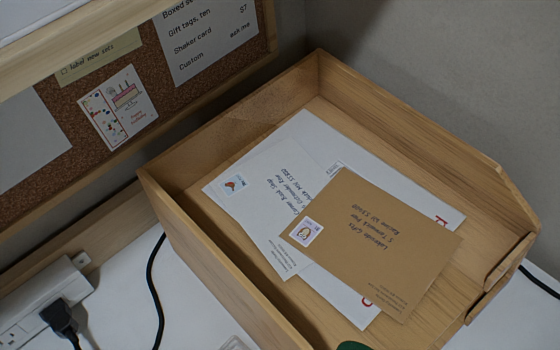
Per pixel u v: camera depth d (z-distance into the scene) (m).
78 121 0.532
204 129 0.556
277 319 0.425
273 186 0.579
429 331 0.478
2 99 0.225
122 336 0.596
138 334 0.596
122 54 0.522
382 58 0.636
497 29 0.488
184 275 0.637
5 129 0.479
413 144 0.576
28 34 0.224
